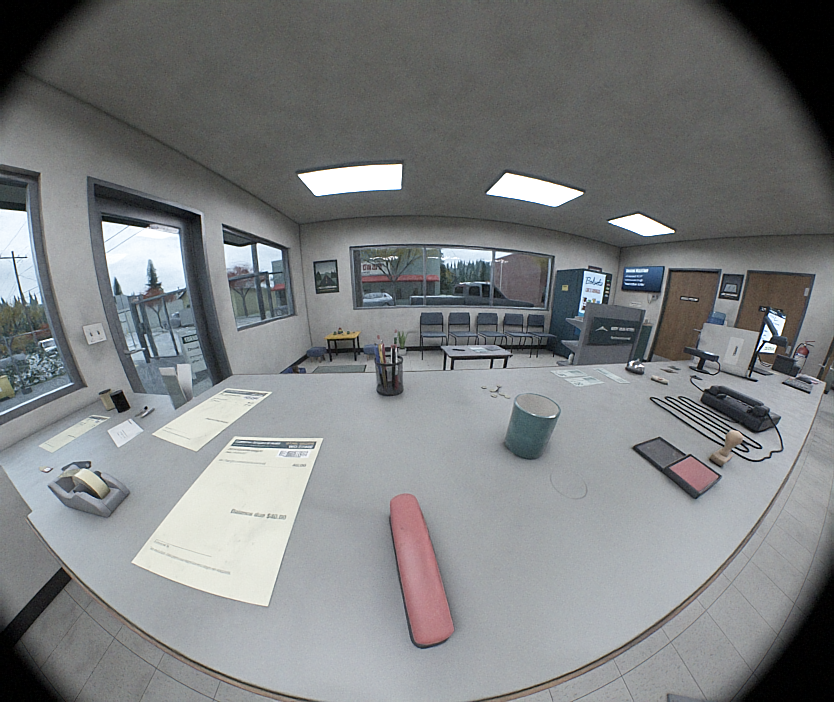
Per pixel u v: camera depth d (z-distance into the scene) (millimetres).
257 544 175
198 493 222
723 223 977
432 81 738
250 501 230
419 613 104
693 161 590
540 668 66
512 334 3570
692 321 2018
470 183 2060
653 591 81
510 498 240
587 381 569
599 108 628
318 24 352
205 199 1279
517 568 153
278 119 923
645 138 671
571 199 1975
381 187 2162
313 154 1425
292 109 865
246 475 273
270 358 2633
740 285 1123
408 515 181
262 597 123
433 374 680
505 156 1441
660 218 1609
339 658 87
